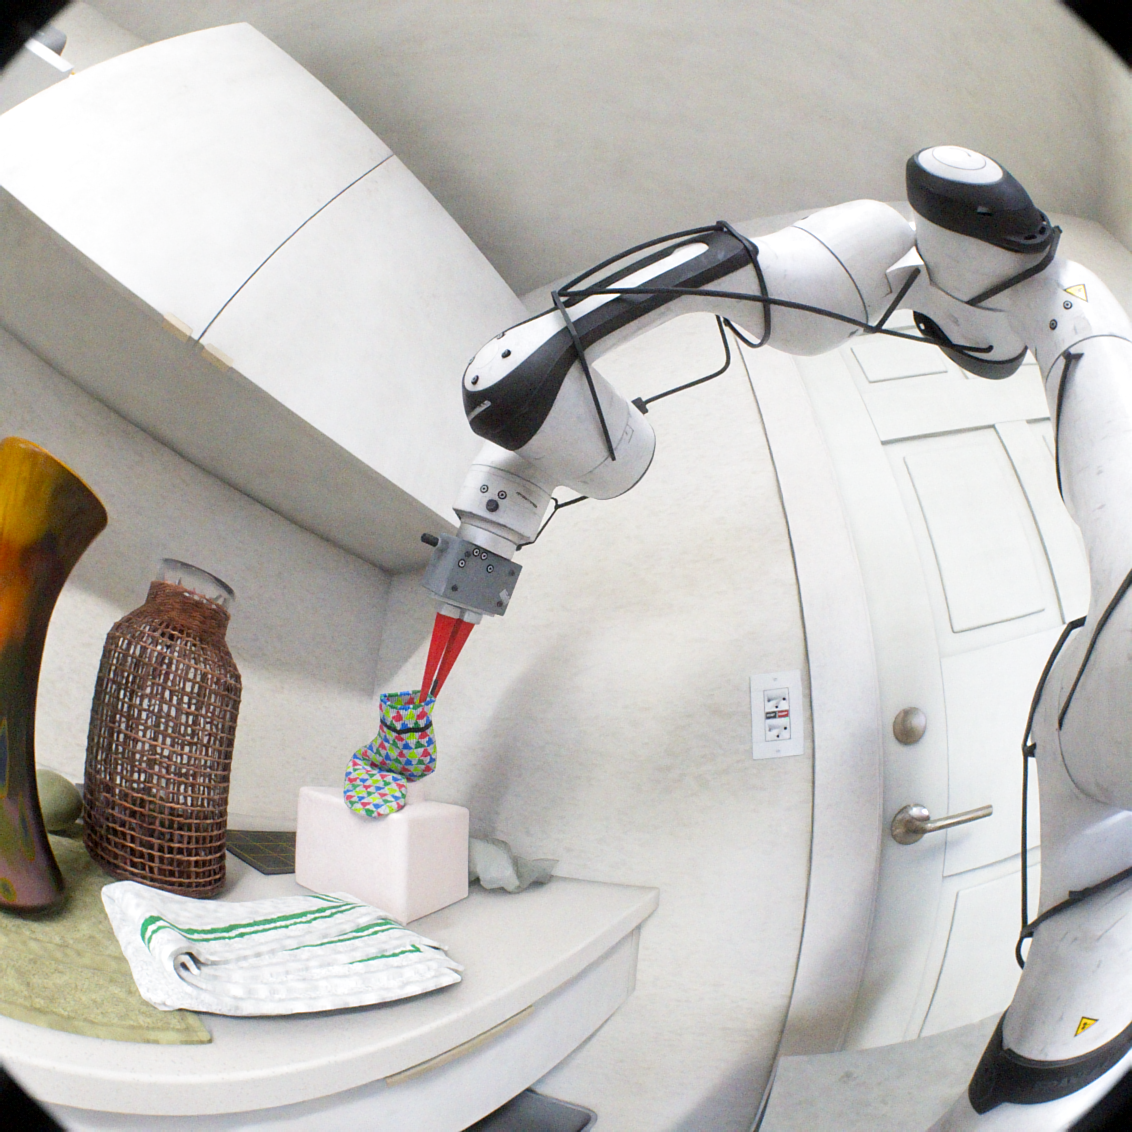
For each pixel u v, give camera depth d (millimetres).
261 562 713
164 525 534
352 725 834
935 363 639
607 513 788
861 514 638
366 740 856
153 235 247
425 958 217
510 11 389
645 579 704
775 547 619
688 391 808
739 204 909
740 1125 211
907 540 582
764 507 650
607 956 390
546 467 361
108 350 320
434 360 749
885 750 493
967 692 451
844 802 427
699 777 547
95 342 297
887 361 700
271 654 701
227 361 374
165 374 396
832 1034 259
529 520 423
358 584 923
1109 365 78
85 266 189
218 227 333
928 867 377
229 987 98
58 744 283
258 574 703
